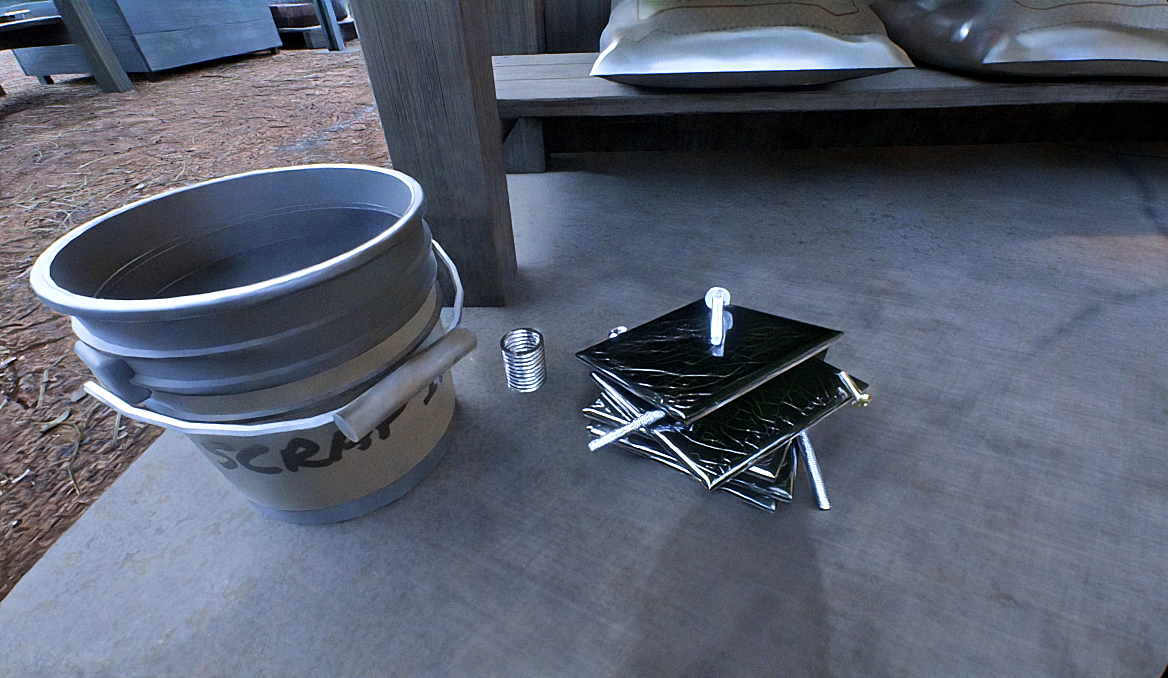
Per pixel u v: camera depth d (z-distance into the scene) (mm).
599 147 983
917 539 301
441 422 350
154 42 1994
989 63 415
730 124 925
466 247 488
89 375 465
